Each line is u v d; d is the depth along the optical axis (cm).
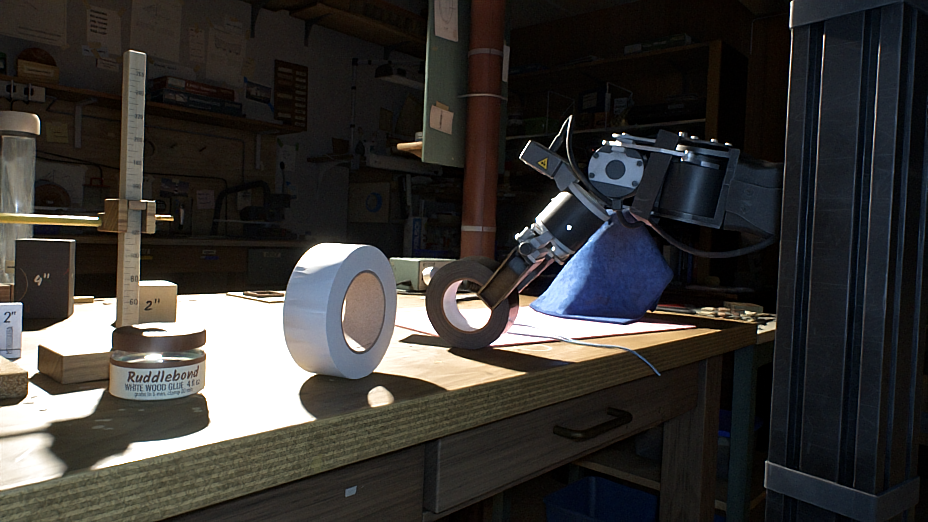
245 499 45.0
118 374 44.6
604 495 166.9
